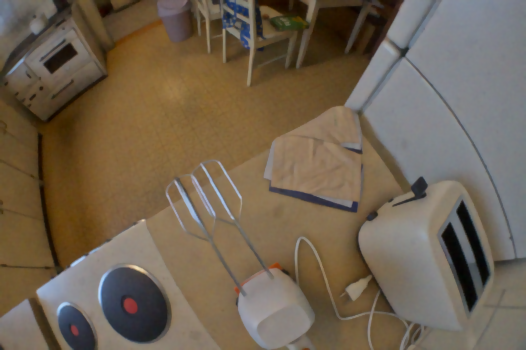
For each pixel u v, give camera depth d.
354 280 0.357
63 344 0.281
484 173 0.233
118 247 0.391
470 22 0.131
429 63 0.251
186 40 1.775
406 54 0.285
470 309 0.162
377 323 0.325
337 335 0.320
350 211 0.400
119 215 1.223
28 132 1.131
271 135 1.442
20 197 0.864
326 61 1.733
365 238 0.341
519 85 0.104
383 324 0.323
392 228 0.269
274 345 0.166
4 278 0.461
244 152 1.394
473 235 0.207
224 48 1.501
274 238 0.380
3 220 0.625
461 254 0.195
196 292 0.342
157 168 1.337
